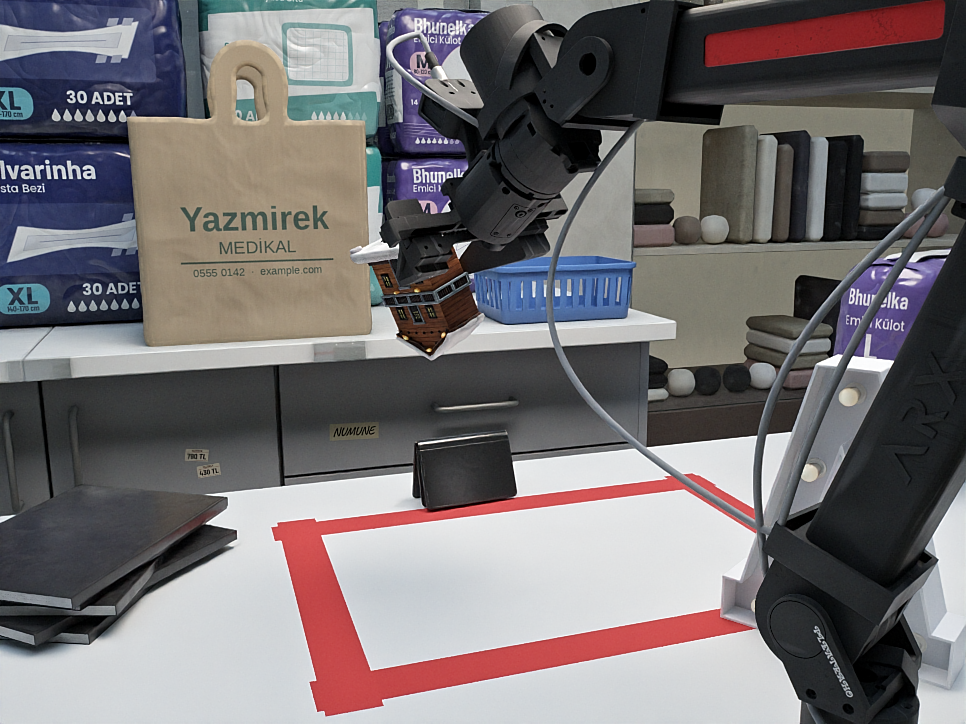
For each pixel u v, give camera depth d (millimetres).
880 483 450
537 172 587
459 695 623
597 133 598
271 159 1212
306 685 636
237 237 1217
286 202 1228
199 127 1176
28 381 1139
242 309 1237
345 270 1270
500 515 961
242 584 798
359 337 1276
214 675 650
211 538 855
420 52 1649
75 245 1361
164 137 1166
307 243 1247
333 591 783
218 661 669
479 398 1419
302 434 1341
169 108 1377
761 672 650
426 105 663
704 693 624
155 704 614
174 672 654
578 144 593
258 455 1327
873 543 457
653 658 670
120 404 1253
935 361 422
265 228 1226
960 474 443
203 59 1438
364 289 1283
